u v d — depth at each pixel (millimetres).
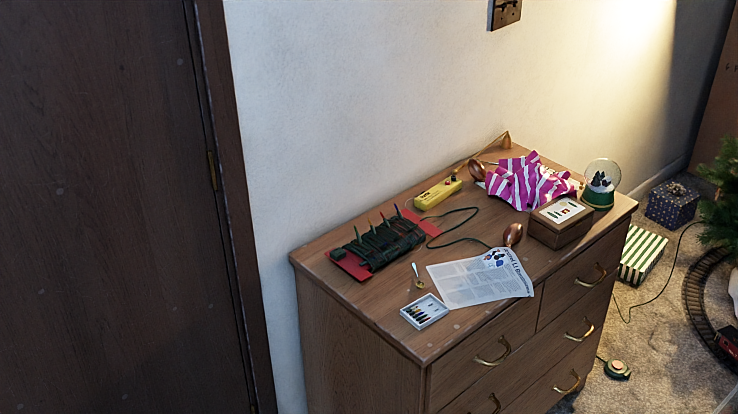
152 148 1299
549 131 2273
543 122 2222
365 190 1772
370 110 1655
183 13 1221
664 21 2490
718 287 2605
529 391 1878
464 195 1852
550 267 1620
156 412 1612
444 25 1700
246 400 1819
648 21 2407
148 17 1181
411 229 1650
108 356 1444
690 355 2341
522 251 1666
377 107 1666
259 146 1472
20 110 1103
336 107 1575
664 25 2504
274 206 1579
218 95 1331
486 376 1640
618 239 1831
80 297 1334
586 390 2231
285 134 1507
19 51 1063
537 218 1664
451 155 1959
